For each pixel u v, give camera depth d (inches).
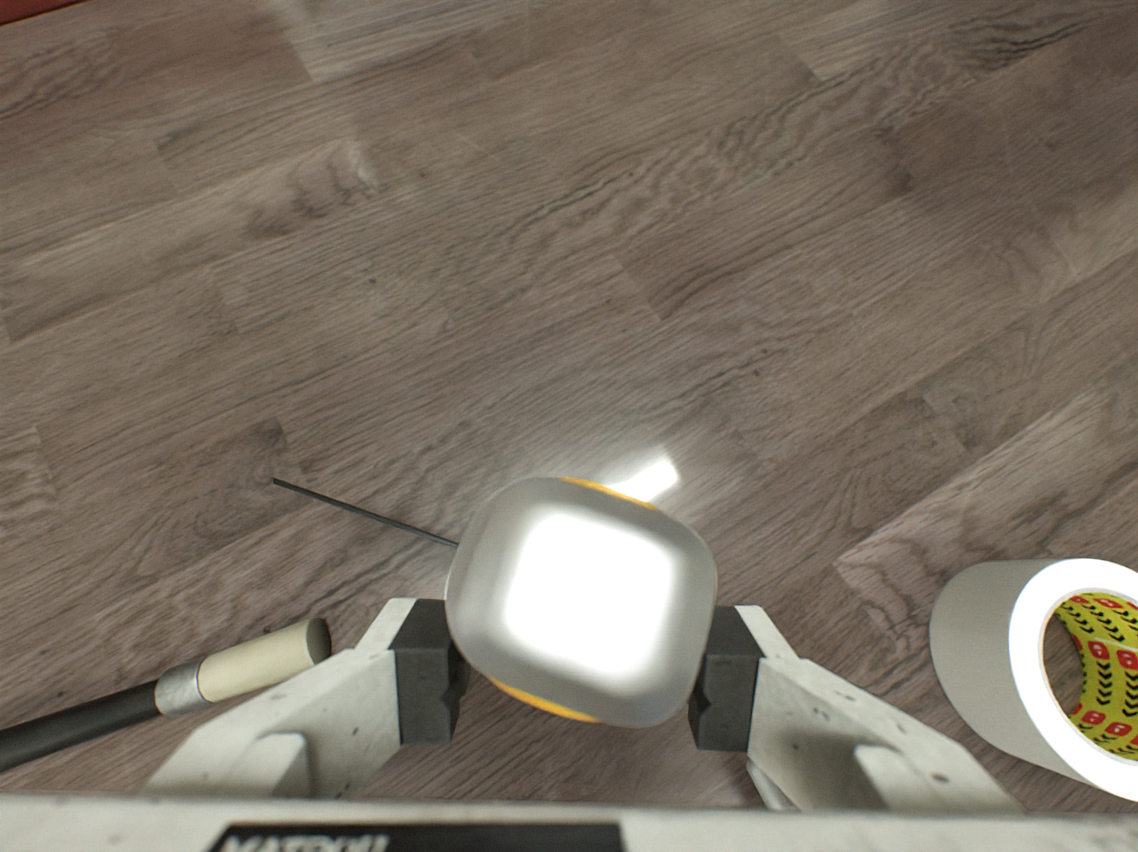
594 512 2.02
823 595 11.03
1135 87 16.55
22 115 13.89
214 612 10.30
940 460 12.15
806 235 14.01
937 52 16.58
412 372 12.15
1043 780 10.14
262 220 13.25
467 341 12.47
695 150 14.75
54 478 10.95
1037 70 16.56
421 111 14.67
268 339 12.22
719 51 16.07
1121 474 12.28
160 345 12.03
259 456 11.33
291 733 2.27
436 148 14.28
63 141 13.69
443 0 16.14
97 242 12.79
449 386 12.08
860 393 12.59
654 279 13.31
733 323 13.02
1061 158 15.40
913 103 15.80
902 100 15.82
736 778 9.87
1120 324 13.63
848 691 2.51
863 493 11.79
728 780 9.85
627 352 12.61
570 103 15.06
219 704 9.80
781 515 11.53
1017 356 13.16
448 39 15.62
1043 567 9.56
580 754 9.86
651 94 15.34
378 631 2.97
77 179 13.34
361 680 2.61
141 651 10.02
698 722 2.95
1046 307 13.68
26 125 13.79
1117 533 11.81
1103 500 12.05
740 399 12.37
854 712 2.35
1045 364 13.13
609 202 14.01
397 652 2.81
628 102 15.20
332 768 2.51
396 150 14.18
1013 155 15.34
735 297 13.27
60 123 13.87
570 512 2.00
